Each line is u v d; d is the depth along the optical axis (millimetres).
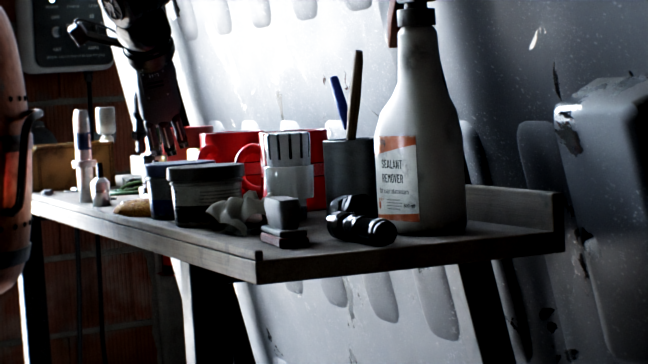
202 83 2526
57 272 4858
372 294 2067
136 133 1962
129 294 5013
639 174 1240
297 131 1759
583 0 1360
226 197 1639
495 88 1569
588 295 1505
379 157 1452
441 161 1401
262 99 2265
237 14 2257
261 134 1780
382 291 2029
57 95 4853
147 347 5056
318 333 2347
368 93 1884
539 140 1506
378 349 2120
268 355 2640
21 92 1845
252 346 2718
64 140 4868
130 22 1838
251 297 2631
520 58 1501
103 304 4890
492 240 1366
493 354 1662
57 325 4861
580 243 1490
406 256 1336
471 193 1540
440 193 1401
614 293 1335
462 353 1851
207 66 2472
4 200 1784
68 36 4732
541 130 1498
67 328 4882
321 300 2286
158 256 5052
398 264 1333
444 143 1402
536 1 1438
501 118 1576
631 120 1232
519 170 1573
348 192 1609
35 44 4672
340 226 1401
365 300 2111
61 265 4866
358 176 1607
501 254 1369
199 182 1630
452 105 1417
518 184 1584
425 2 1423
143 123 1960
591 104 1291
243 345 2654
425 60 1413
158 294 5063
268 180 1663
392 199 1435
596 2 1341
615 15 1319
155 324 5069
